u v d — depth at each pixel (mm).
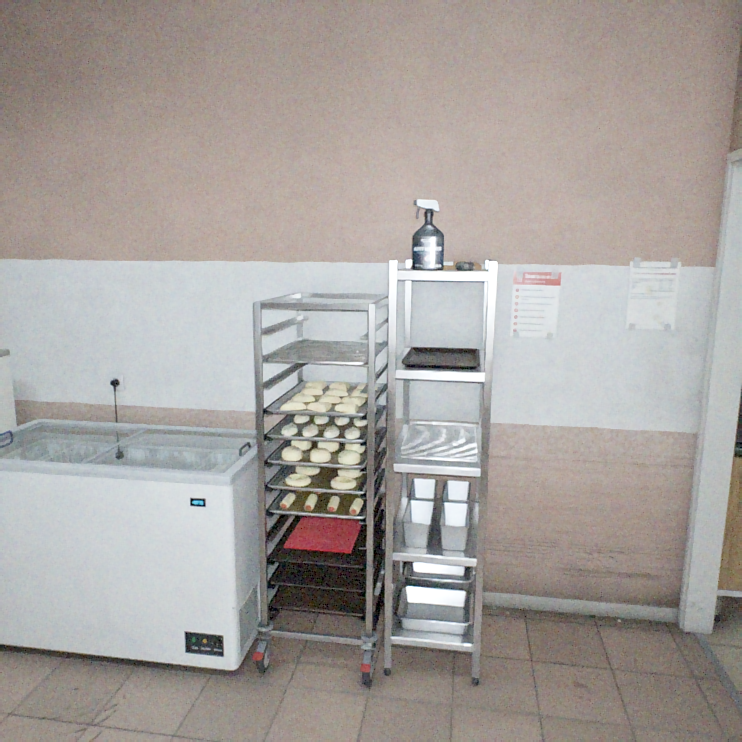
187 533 2495
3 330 3301
